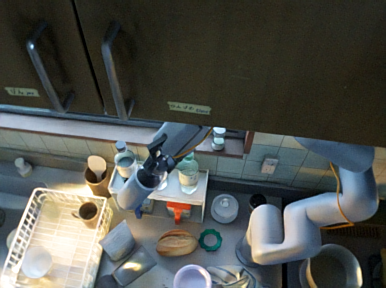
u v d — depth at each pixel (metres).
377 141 0.386
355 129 0.374
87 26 0.302
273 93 0.346
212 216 1.206
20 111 1.126
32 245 1.103
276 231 0.852
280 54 0.302
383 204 1.216
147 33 0.302
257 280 1.026
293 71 0.317
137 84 0.362
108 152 1.184
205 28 0.290
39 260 1.041
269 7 0.263
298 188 1.209
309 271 0.982
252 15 0.272
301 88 0.334
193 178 0.990
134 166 1.011
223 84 0.345
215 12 0.275
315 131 0.388
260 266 1.093
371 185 0.678
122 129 1.096
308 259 1.108
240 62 0.318
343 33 0.272
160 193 1.074
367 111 0.346
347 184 0.709
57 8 0.287
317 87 0.330
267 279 1.066
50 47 0.330
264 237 0.843
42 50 0.334
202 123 0.405
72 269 1.060
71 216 1.182
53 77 0.369
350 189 0.695
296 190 1.207
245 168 1.149
